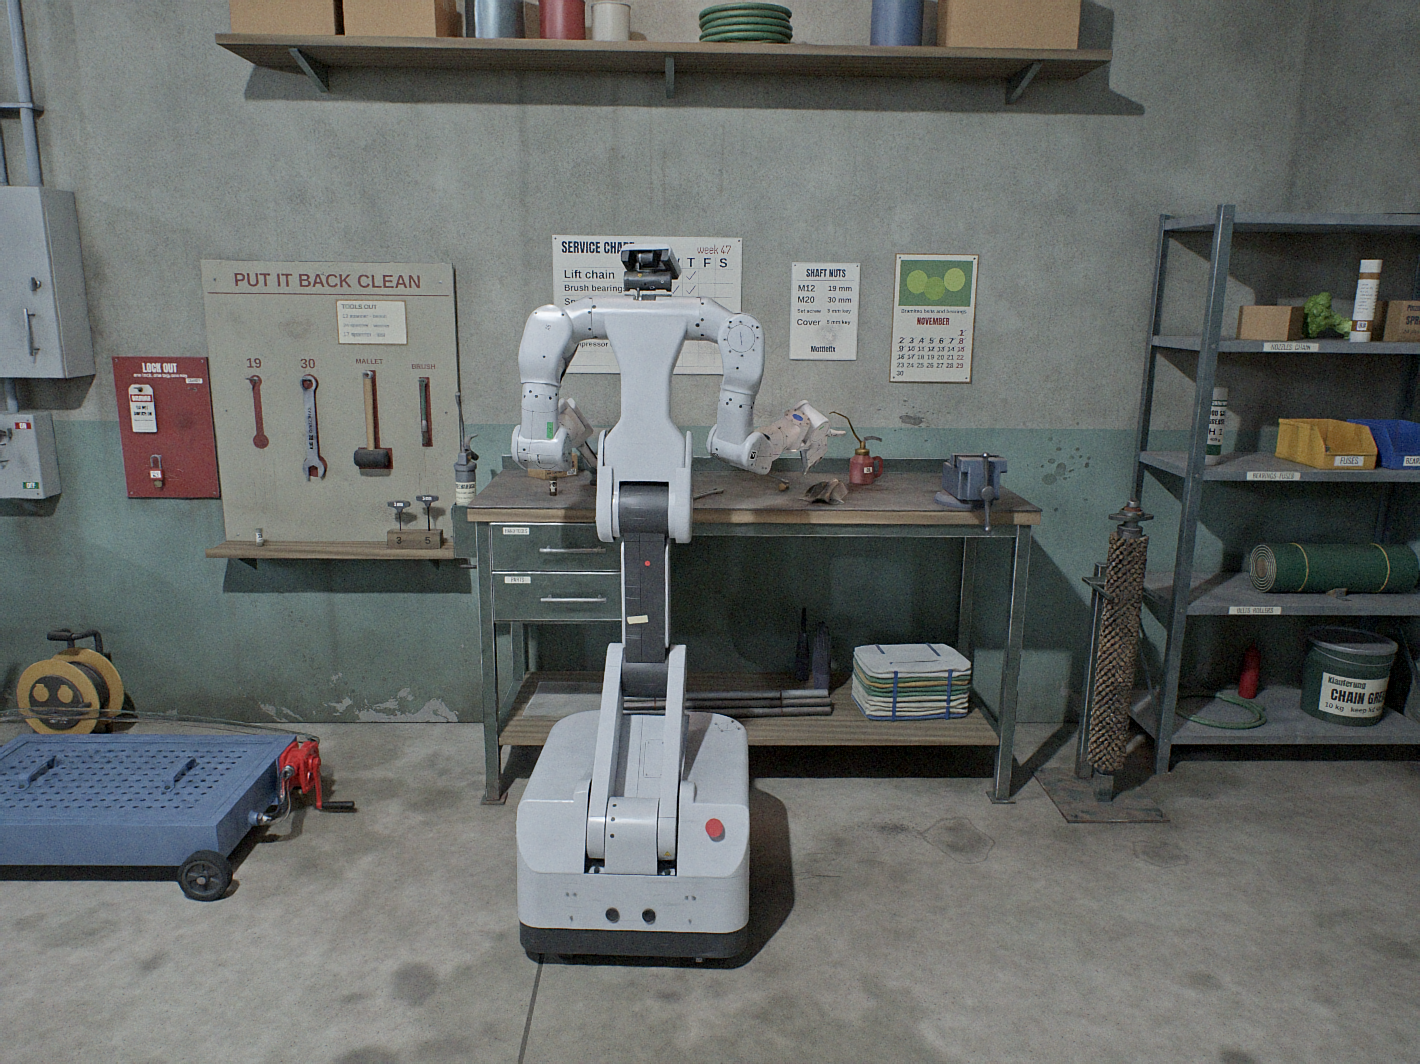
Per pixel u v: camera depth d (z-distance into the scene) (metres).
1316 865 2.757
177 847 2.546
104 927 2.427
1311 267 3.329
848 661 3.588
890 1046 2.075
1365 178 3.272
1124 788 3.154
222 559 3.449
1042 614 3.569
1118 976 2.297
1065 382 3.391
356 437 3.330
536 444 2.403
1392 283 3.347
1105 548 3.522
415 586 3.487
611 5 2.907
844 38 3.139
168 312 3.267
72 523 3.409
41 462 3.269
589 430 2.821
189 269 3.239
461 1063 2.015
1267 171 3.259
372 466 3.291
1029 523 2.875
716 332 2.361
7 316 3.081
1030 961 2.345
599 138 3.185
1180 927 2.478
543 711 3.175
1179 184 3.261
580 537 2.851
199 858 2.507
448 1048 2.055
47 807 2.621
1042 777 3.219
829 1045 2.076
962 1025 2.137
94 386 3.312
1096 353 3.373
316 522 3.389
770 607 3.537
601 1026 2.121
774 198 3.238
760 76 3.157
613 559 2.868
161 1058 2.019
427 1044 2.065
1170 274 3.322
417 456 3.349
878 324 3.333
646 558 2.434
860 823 2.946
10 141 3.142
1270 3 3.149
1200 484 3.066
